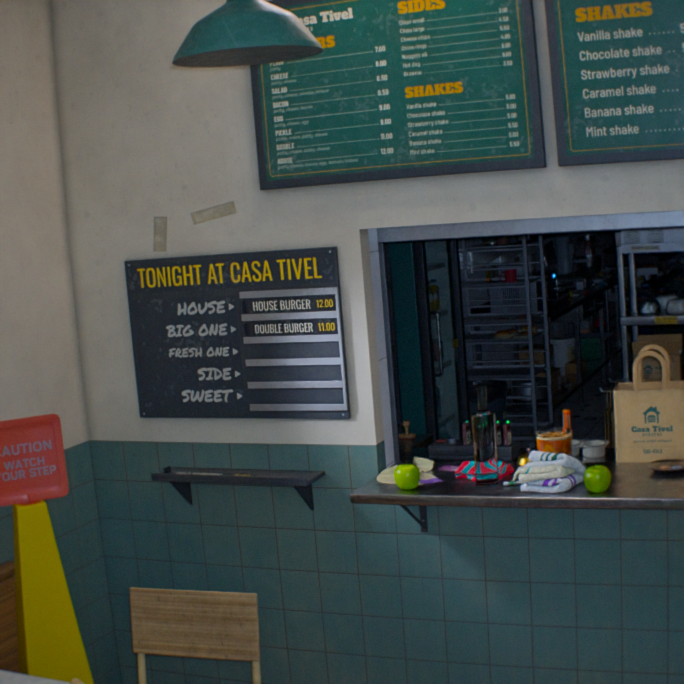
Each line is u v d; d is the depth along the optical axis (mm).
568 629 3677
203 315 4021
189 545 4208
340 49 3667
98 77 4077
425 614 3872
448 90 3548
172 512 4216
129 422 4233
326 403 3883
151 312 4104
